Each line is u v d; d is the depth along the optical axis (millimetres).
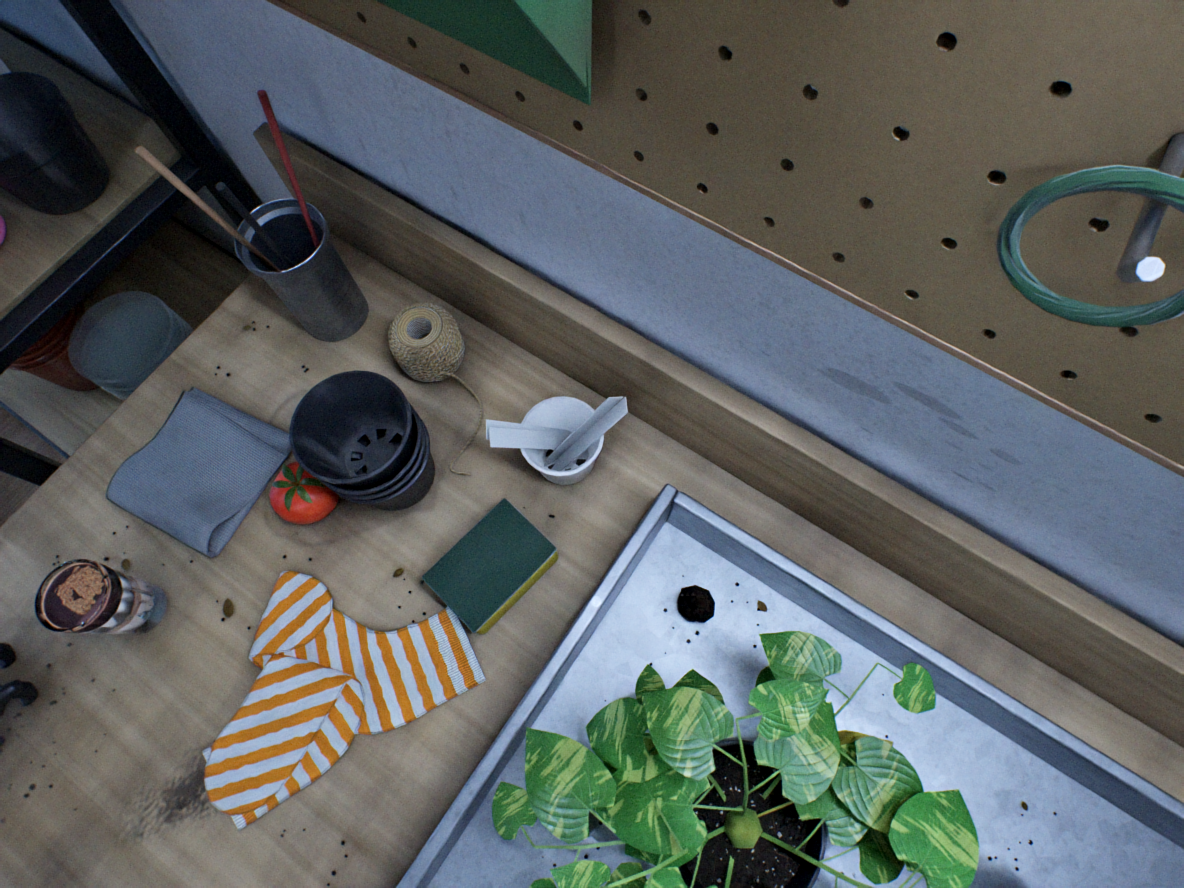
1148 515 383
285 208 600
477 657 571
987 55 213
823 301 397
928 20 215
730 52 273
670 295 489
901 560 560
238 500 614
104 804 535
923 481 495
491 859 514
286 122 632
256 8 497
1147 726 544
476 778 475
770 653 449
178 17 583
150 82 680
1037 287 232
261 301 701
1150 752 537
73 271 728
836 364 440
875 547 570
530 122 376
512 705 557
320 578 597
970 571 504
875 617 510
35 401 1086
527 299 571
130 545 610
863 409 464
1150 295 246
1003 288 282
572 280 558
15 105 714
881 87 242
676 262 451
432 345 609
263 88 601
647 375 555
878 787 414
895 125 251
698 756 375
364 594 592
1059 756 501
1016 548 495
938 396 406
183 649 577
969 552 481
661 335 546
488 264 570
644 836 418
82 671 572
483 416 651
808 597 543
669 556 595
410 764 543
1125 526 402
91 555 607
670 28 273
